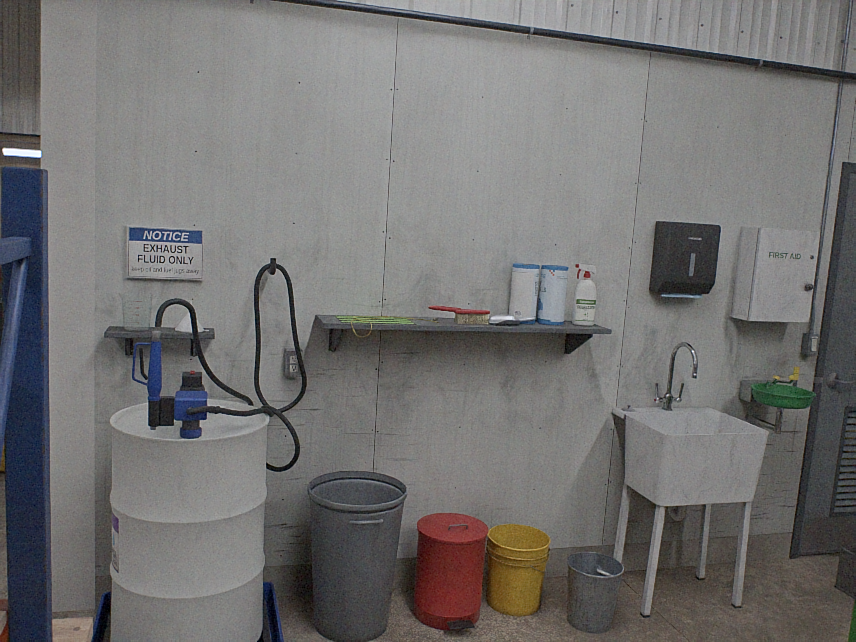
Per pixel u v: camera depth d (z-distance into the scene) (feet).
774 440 13.564
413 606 11.529
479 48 11.102
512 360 11.984
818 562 13.937
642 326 12.505
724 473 11.496
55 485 10.462
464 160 11.295
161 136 10.152
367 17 10.621
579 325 11.629
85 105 9.853
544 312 11.509
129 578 8.989
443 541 10.707
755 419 13.058
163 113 10.116
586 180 11.856
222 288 10.658
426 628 10.934
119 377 10.473
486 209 11.499
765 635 11.272
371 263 11.161
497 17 11.159
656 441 11.324
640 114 11.929
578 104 11.634
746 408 13.298
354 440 11.499
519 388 12.088
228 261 10.624
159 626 8.932
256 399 11.017
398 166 11.051
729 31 12.182
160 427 9.237
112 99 9.927
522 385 12.094
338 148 10.788
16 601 3.441
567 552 12.782
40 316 3.290
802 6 12.473
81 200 10.012
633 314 12.427
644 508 13.050
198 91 10.189
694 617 11.691
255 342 10.891
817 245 12.580
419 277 11.384
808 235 12.503
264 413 9.932
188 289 10.539
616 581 10.977
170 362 10.622
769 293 12.470
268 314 10.880
